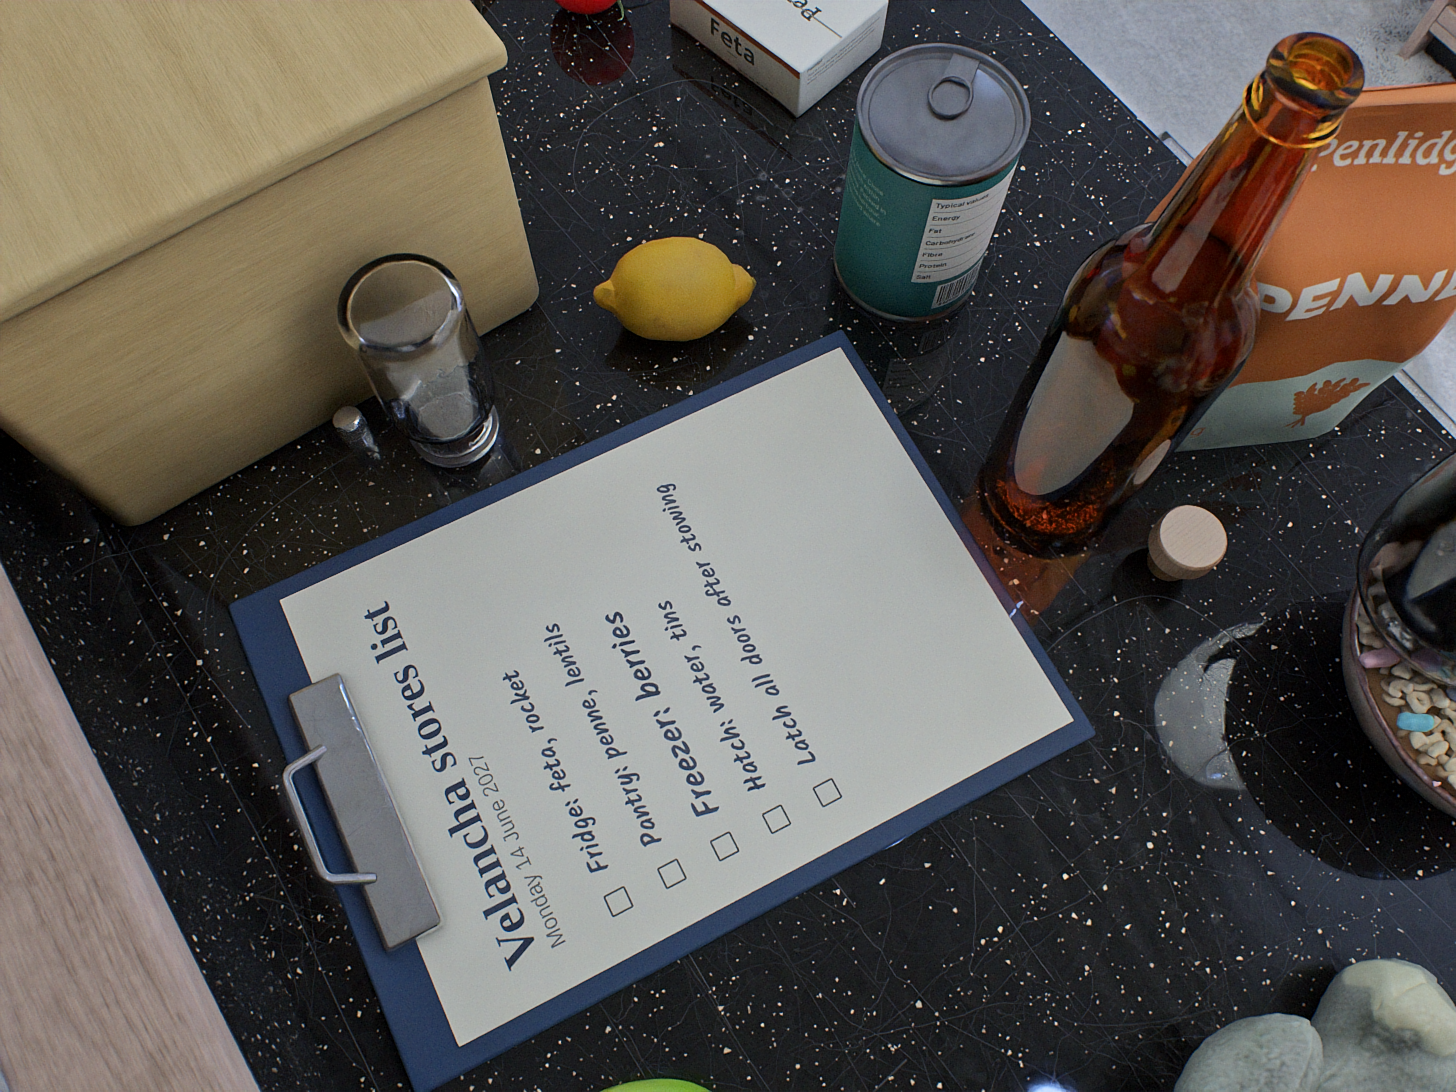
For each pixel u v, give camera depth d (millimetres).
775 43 614
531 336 590
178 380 483
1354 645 469
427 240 504
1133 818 507
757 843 498
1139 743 519
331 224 463
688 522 550
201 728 518
